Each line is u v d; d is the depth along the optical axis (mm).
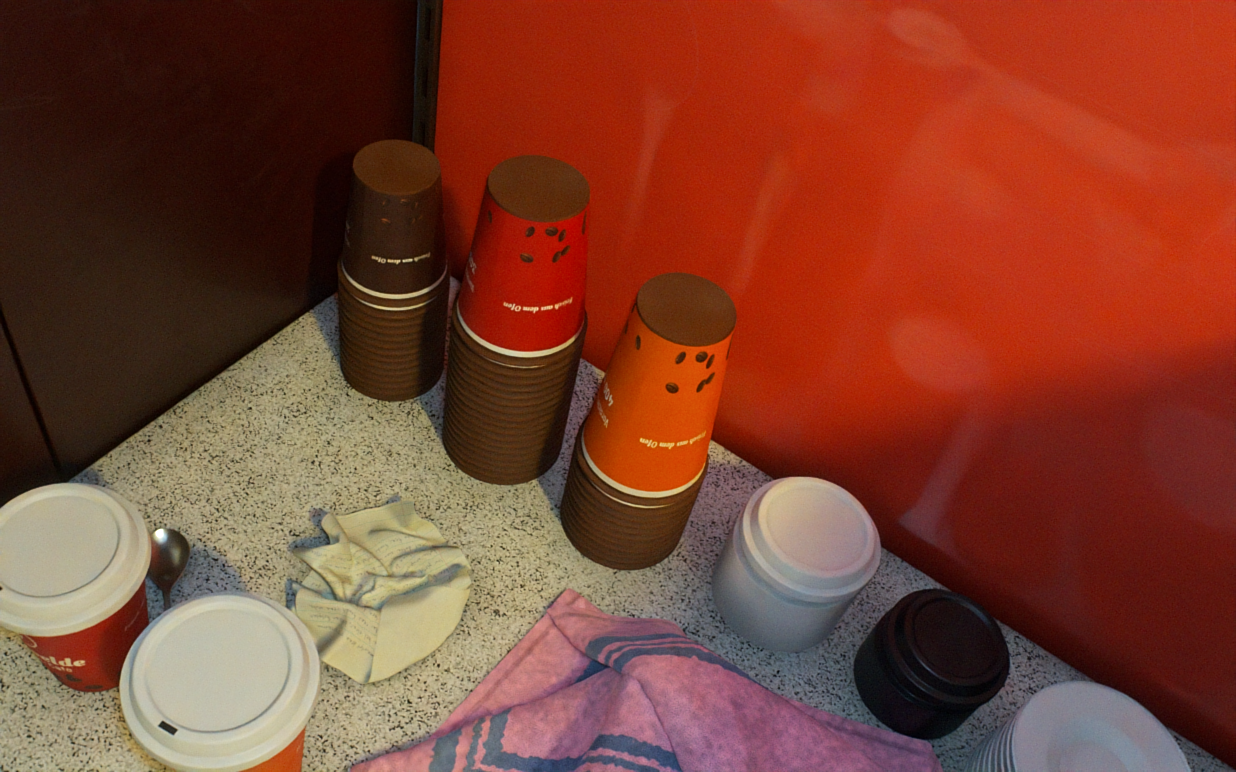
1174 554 654
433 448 787
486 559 732
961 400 686
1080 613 728
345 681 658
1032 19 524
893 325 684
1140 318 580
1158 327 577
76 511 572
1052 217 578
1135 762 611
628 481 674
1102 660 740
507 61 749
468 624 697
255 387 800
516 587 721
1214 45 480
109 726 616
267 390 799
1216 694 696
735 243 723
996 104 560
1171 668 707
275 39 665
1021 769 590
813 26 597
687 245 750
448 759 621
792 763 602
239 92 665
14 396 642
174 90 619
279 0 650
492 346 674
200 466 746
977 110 569
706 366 609
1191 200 527
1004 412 671
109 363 699
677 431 642
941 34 556
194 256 713
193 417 773
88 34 547
